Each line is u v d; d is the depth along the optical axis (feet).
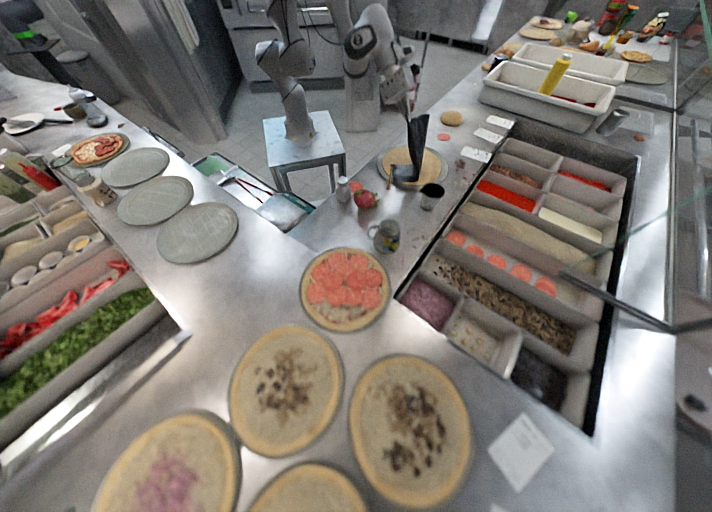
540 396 2.080
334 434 1.741
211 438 1.701
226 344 2.098
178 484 1.530
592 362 2.050
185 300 2.331
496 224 3.038
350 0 6.167
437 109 4.349
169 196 3.131
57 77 6.969
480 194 3.250
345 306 2.250
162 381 1.942
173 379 1.949
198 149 8.729
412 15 14.239
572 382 2.109
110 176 3.361
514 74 4.630
